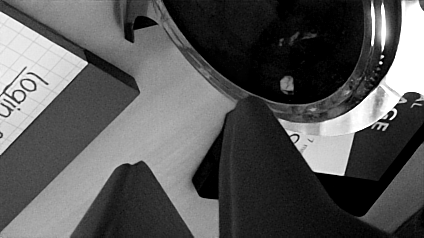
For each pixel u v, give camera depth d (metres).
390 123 0.293
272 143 0.062
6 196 0.272
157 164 0.290
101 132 0.274
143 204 0.075
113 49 0.254
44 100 0.251
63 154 0.267
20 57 0.239
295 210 0.050
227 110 0.281
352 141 0.294
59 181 0.284
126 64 0.259
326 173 0.302
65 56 0.243
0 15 0.229
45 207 0.290
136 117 0.274
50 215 0.294
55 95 0.251
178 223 0.080
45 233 0.299
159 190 0.080
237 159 0.063
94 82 0.251
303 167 0.056
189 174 0.297
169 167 0.292
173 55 0.261
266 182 0.056
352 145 0.296
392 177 0.312
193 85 0.271
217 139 0.287
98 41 0.251
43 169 0.269
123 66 0.259
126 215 0.070
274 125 0.066
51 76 0.246
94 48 0.252
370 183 0.312
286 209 0.051
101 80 0.251
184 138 0.285
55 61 0.243
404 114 0.292
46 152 0.264
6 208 0.276
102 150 0.280
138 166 0.078
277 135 0.063
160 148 0.285
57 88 0.250
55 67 0.245
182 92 0.271
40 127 0.257
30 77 0.245
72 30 0.246
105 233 0.067
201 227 0.317
